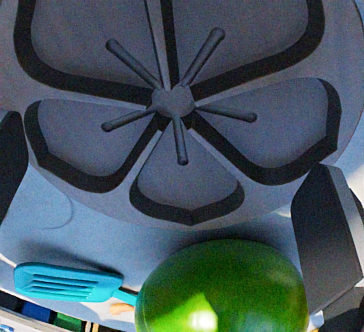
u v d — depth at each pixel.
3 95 0.095
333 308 0.064
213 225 0.143
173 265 0.163
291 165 0.123
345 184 0.076
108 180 0.132
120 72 0.098
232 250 0.161
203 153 0.122
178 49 0.092
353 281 0.057
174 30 0.087
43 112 0.110
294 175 0.121
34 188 0.168
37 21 0.084
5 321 1.039
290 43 0.088
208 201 0.142
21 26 0.081
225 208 0.138
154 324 0.149
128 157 0.123
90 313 0.320
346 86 0.089
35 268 0.200
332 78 0.088
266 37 0.087
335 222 0.069
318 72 0.087
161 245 0.202
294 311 0.146
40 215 0.187
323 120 0.108
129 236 0.197
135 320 0.169
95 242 0.205
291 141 0.116
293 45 0.088
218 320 0.136
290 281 0.154
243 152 0.121
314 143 0.116
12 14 0.075
